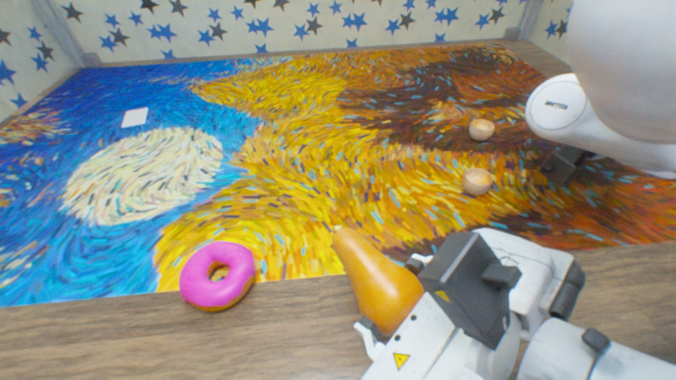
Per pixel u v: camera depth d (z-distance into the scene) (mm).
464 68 941
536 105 347
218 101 829
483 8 1057
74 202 559
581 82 127
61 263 463
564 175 448
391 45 1109
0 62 794
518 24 1099
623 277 421
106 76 975
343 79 908
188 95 861
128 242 488
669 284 411
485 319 165
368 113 760
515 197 536
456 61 983
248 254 427
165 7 968
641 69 96
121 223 518
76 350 371
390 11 1037
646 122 123
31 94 873
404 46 1097
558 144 645
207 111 791
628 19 95
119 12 966
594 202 522
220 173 607
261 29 1039
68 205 553
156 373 351
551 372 158
